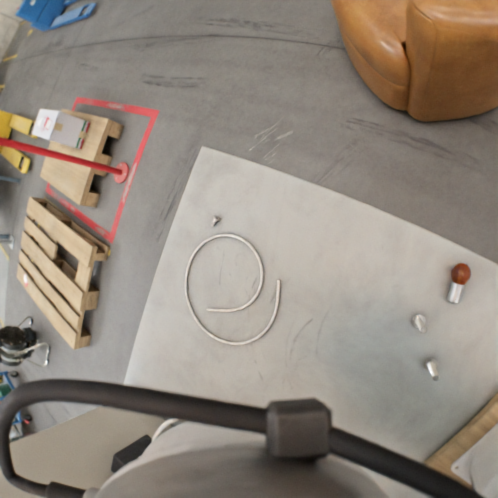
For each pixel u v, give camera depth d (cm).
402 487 29.0
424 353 29.6
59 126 150.9
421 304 30.1
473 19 43.2
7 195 271.6
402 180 105.6
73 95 210.0
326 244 35.0
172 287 45.0
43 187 223.7
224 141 140.3
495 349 25.8
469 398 26.7
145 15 175.0
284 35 127.0
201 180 43.0
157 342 46.5
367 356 32.5
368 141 111.2
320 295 35.2
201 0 151.7
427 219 101.5
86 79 202.3
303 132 123.2
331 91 117.5
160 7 168.4
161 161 158.0
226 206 41.0
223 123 140.8
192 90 150.3
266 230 38.4
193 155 148.3
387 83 88.7
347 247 33.9
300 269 36.4
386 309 31.8
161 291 46.1
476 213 92.9
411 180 104.1
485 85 67.1
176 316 44.7
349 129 114.5
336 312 34.3
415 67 70.5
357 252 33.4
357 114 112.9
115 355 174.5
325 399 34.5
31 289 204.8
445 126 97.3
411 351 30.3
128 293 167.9
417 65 68.5
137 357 48.7
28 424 265.2
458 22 45.4
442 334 28.8
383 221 32.1
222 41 142.9
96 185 184.7
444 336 28.7
